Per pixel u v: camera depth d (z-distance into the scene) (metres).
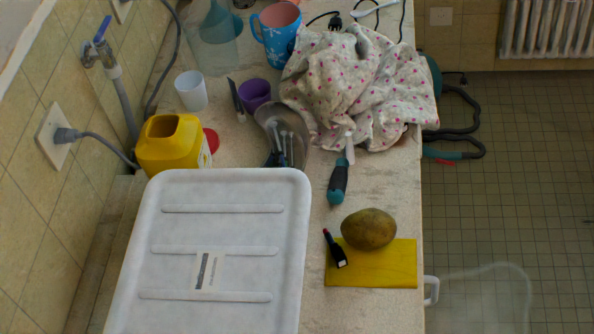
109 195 1.255
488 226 2.134
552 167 2.252
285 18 1.415
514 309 1.930
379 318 1.010
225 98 1.387
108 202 1.243
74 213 1.120
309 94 1.226
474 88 2.554
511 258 2.044
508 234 2.103
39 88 1.007
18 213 0.947
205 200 0.999
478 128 2.416
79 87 1.140
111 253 1.163
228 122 1.338
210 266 0.913
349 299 1.039
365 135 1.208
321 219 1.148
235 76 1.428
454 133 2.400
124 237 1.183
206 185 1.018
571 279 1.964
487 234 2.115
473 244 2.098
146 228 0.977
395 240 1.096
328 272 1.073
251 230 0.950
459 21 2.424
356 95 1.206
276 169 1.014
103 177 1.236
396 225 1.067
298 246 0.916
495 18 2.393
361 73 1.214
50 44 1.038
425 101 1.286
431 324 1.940
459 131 2.393
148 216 0.990
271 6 1.384
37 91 1.001
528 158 2.292
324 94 1.205
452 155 2.309
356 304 1.032
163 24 1.557
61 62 1.075
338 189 1.146
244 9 1.587
